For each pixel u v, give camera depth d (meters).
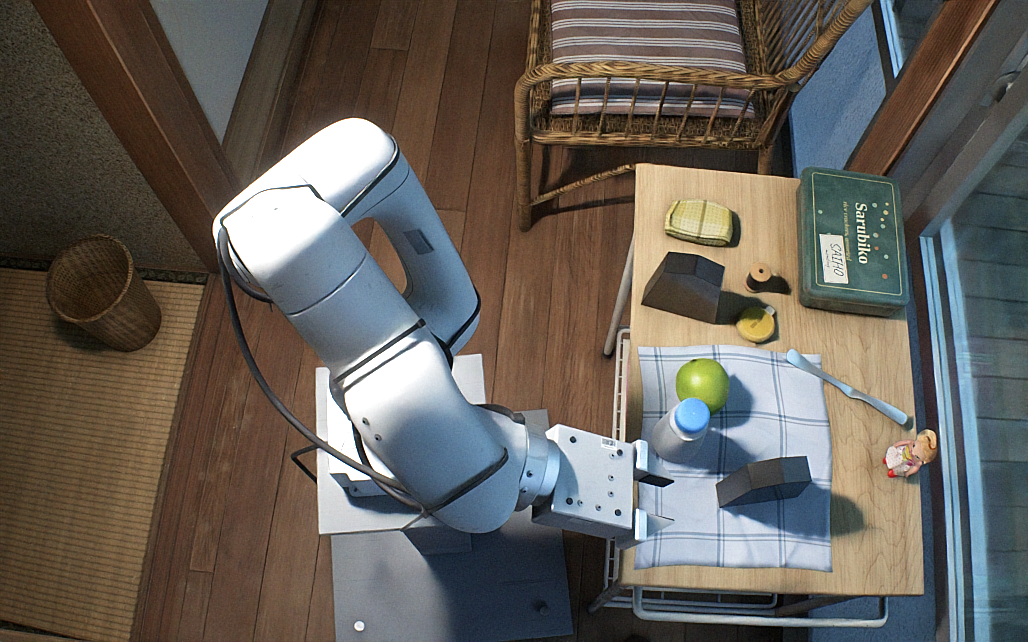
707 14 1.708
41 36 1.173
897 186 1.130
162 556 1.636
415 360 0.608
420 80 2.132
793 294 1.121
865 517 0.997
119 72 1.233
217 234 0.659
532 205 1.861
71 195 1.634
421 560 1.634
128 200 1.638
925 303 1.169
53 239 1.834
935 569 1.042
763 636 1.588
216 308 1.868
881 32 1.396
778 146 2.058
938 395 1.105
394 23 2.213
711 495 1.009
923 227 1.191
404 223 0.742
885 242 1.093
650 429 1.042
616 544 0.760
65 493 1.680
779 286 1.126
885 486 1.013
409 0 2.248
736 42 1.691
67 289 1.695
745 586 0.964
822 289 1.063
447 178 2.010
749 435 1.040
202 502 1.683
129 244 1.826
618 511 0.734
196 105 1.510
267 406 1.772
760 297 1.119
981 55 1.023
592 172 2.022
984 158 1.015
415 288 0.821
